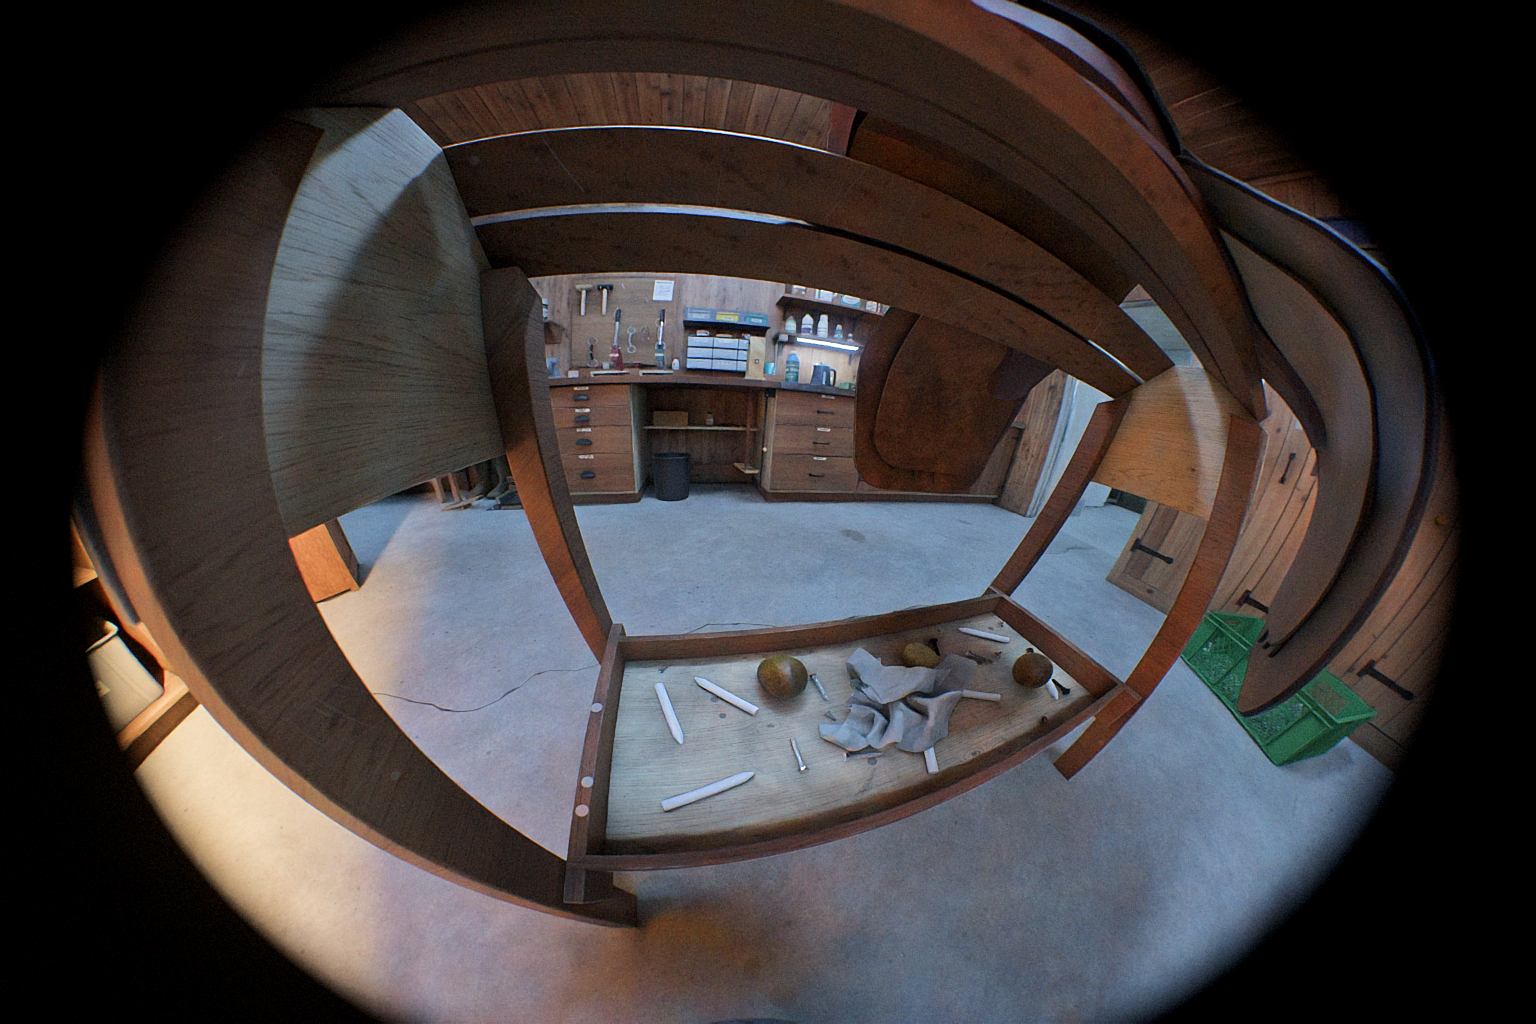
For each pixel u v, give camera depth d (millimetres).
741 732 370
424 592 821
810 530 1679
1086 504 2961
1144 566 1031
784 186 142
